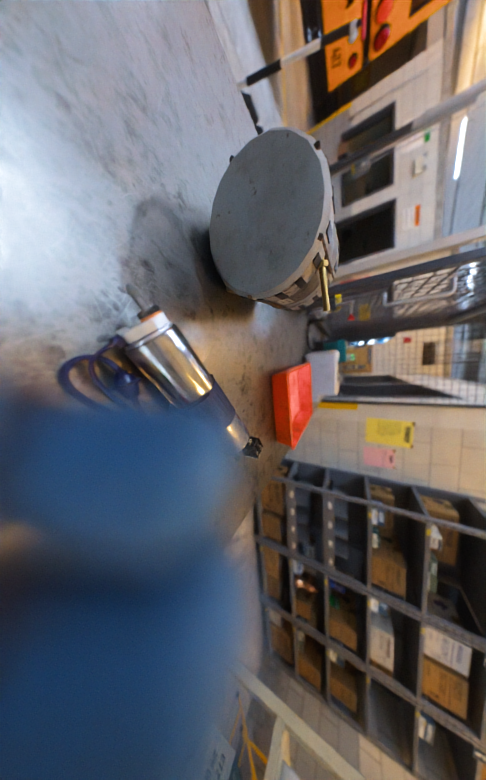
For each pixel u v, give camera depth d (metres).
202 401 0.167
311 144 0.168
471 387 2.341
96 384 0.131
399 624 2.015
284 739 0.633
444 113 2.775
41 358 0.115
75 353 0.129
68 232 0.126
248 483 0.352
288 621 2.458
